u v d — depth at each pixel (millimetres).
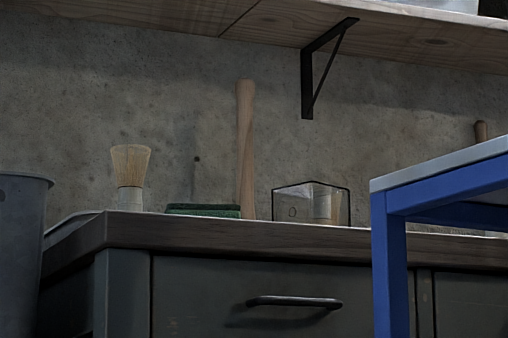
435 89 2435
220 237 1467
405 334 1227
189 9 2114
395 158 2362
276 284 1514
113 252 1435
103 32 2178
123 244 1423
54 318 1690
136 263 1444
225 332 1473
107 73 2164
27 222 1493
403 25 2202
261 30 2221
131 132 2158
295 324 1512
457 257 1594
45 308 1744
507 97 2501
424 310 1590
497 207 1327
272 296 1468
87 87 2143
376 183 1265
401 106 2394
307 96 2309
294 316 1514
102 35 2176
